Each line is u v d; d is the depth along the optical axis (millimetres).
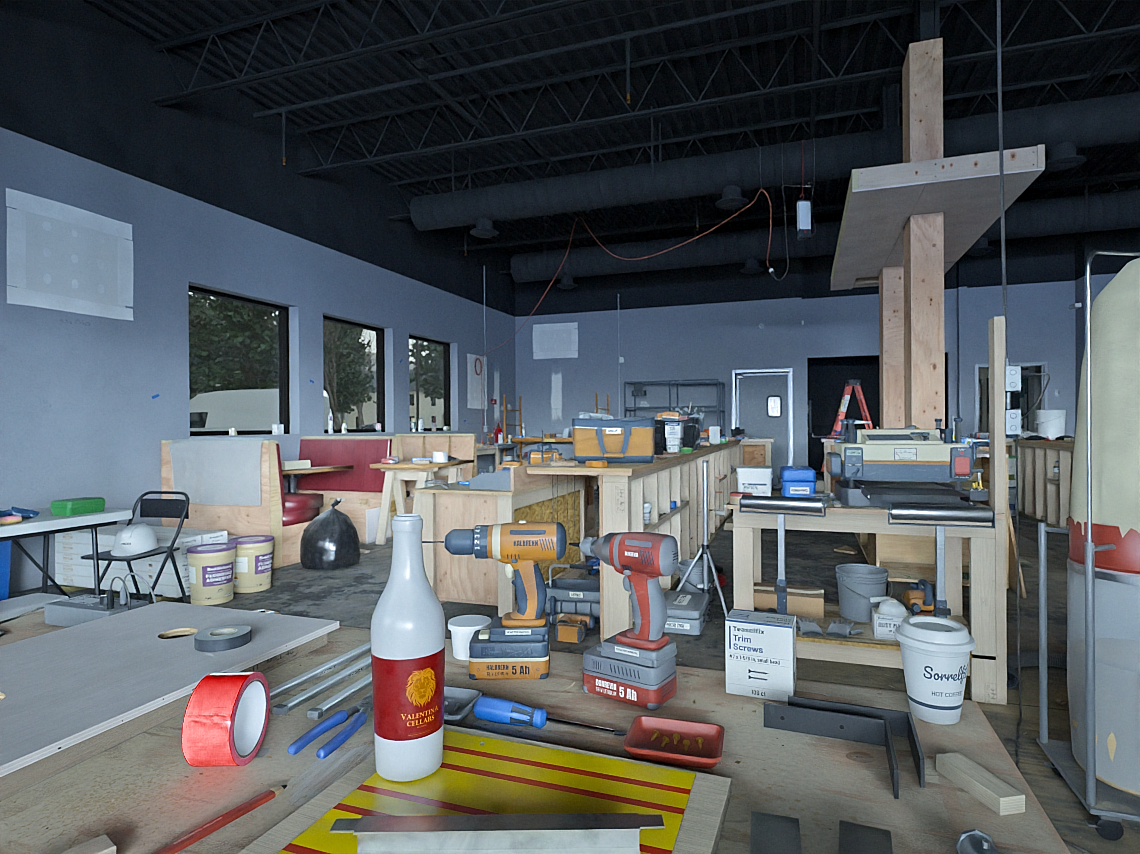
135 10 5265
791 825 609
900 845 619
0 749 717
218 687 760
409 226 9457
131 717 814
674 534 4905
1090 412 1823
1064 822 1908
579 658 1120
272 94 6624
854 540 6501
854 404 12764
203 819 668
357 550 5493
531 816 594
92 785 733
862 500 2940
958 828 644
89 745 792
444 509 3924
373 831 574
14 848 624
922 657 865
